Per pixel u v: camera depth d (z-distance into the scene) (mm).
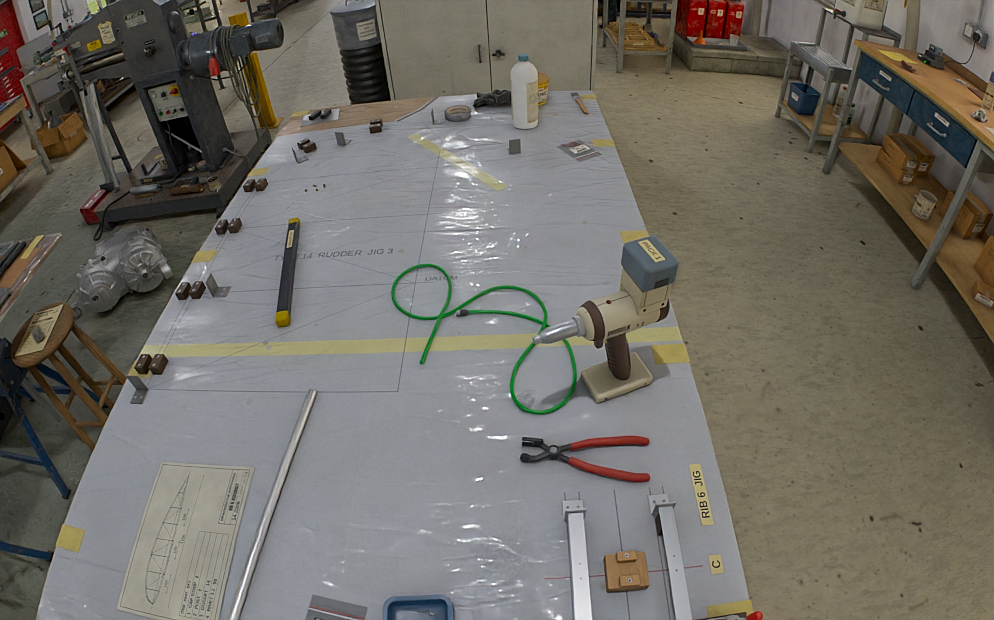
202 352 1043
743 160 2964
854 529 1354
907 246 2328
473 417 904
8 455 1463
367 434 887
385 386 961
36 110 4250
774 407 1719
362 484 817
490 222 1313
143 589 666
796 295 2113
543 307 1077
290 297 1136
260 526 747
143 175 3011
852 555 1295
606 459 830
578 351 998
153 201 2738
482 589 688
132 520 757
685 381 931
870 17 2455
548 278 1151
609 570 677
